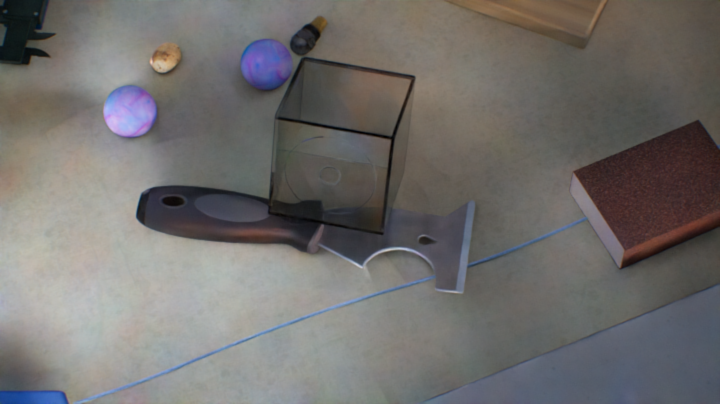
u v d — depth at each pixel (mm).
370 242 1168
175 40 1272
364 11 1287
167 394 1123
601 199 1172
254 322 1151
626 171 1184
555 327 1151
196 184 1207
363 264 1158
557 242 1185
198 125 1233
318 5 1290
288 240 1168
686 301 1137
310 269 1173
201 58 1264
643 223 1162
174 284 1166
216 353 1139
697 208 1169
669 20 1284
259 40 1232
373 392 1125
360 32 1277
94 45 1270
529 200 1202
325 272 1171
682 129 1202
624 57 1266
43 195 1202
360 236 1171
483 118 1238
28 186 1206
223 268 1173
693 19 1285
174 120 1235
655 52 1269
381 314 1155
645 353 1117
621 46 1271
